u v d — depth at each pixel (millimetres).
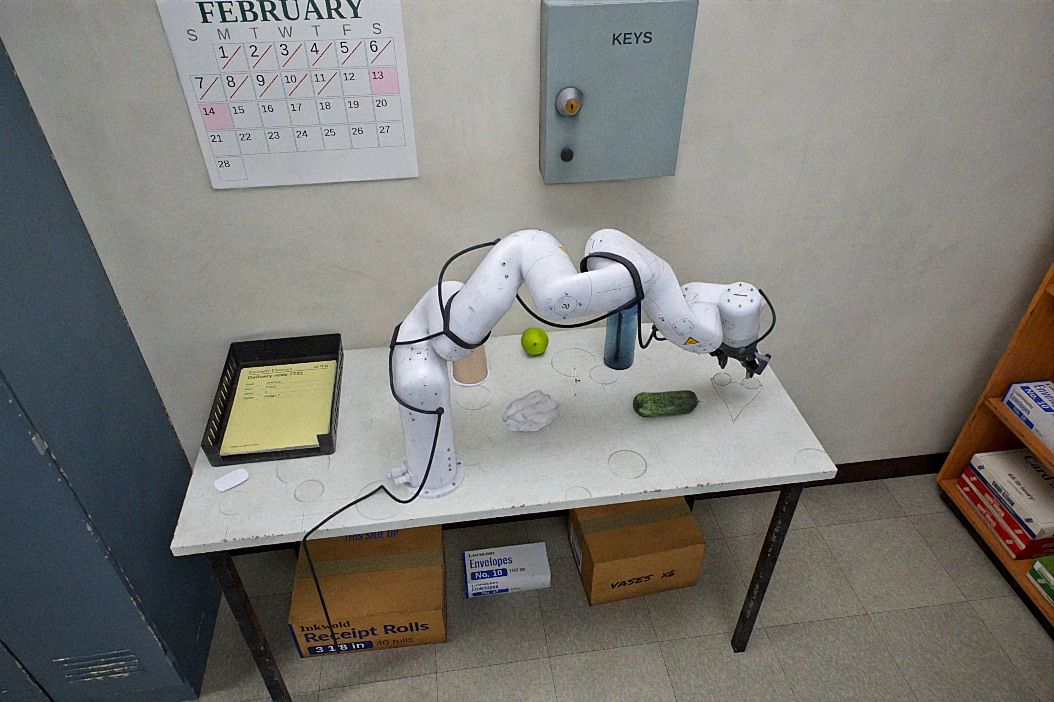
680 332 1272
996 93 1595
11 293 1207
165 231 1518
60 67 1299
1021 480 2078
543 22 1329
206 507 1377
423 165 1507
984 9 1475
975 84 1574
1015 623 2009
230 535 1326
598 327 1845
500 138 1494
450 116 1451
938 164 1687
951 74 1552
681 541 1976
